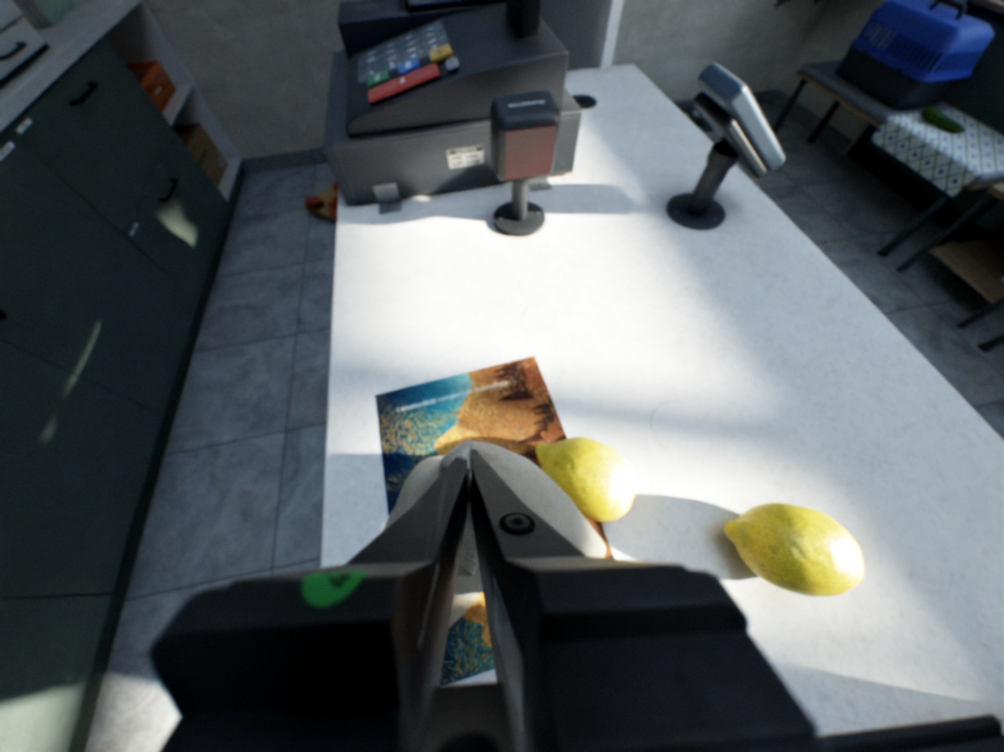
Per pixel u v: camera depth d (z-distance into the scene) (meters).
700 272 0.524
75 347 1.064
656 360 0.448
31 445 0.911
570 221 0.591
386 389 0.437
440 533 0.074
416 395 0.431
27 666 0.816
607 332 0.472
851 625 0.304
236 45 1.838
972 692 0.278
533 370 0.445
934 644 0.295
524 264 0.542
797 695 0.282
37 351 0.963
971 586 0.315
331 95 0.628
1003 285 1.485
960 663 0.288
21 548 0.850
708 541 0.341
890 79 1.658
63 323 1.042
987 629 0.298
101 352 1.140
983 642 0.294
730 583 0.323
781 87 2.590
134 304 1.293
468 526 0.119
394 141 0.547
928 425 0.394
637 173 0.657
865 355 0.443
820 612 0.309
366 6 0.647
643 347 0.458
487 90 0.524
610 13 0.803
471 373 0.445
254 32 1.811
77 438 1.023
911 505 0.352
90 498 1.026
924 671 0.286
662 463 0.381
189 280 1.593
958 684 0.281
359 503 0.369
